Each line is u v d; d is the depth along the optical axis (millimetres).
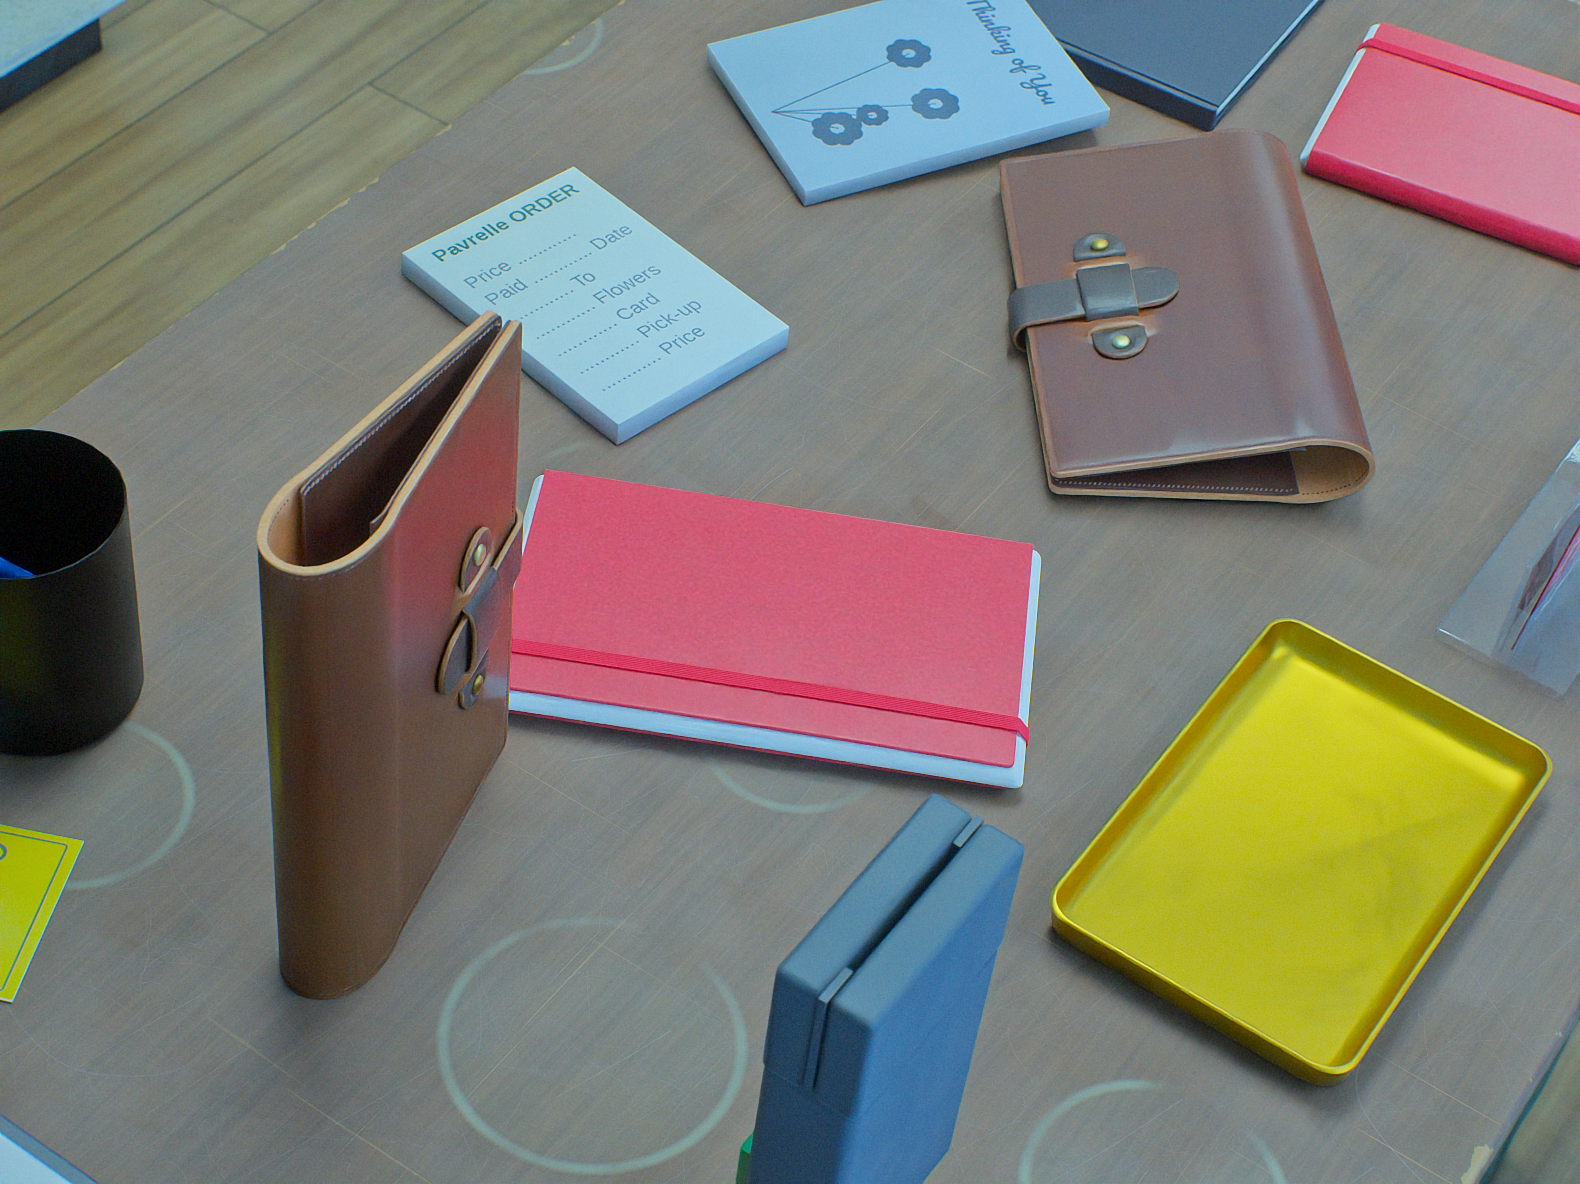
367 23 3010
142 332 2645
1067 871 1096
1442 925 1096
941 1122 917
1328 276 1393
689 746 1145
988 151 1419
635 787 1127
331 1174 994
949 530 1245
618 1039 1044
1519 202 1423
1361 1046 1053
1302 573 1248
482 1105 1019
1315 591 1241
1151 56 1482
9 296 2661
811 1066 816
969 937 830
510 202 1351
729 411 1284
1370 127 1454
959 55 1456
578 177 1369
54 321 2644
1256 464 1280
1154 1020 1074
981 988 874
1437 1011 1090
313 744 941
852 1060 802
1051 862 1122
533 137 1408
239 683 1145
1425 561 1261
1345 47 1530
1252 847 1132
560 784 1125
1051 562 1237
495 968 1061
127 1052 1020
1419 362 1355
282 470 1230
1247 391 1271
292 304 1305
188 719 1129
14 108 2854
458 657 1016
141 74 2912
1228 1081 1058
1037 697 1182
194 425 1244
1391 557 1260
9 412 2555
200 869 1079
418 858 1059
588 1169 1005
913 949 807
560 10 3060
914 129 1417
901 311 1343
